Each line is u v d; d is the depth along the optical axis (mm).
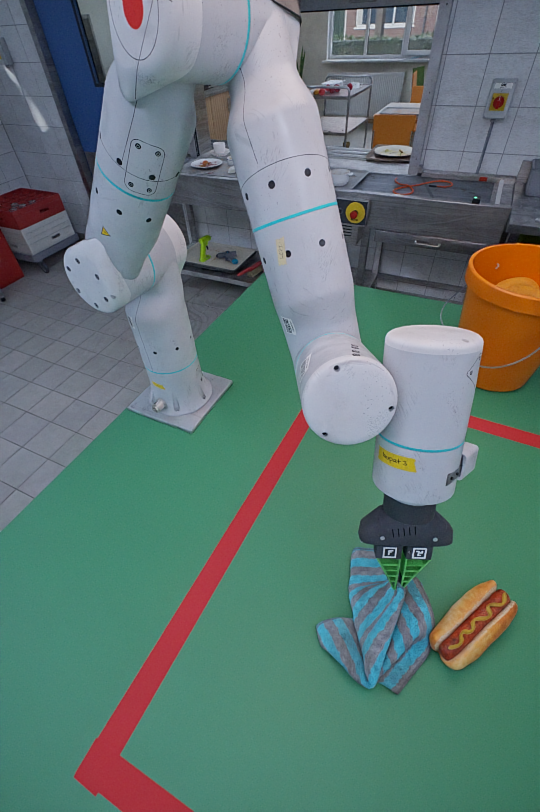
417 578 643
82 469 847
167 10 313
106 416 2212
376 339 1125
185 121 434
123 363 2544
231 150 419
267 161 395
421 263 2632
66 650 604
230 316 1246
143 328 773
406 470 429
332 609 628
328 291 445
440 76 1973
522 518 722
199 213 3129
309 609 630
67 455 2025
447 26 1822
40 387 2414
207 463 843
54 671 585
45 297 3206
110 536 734
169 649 599
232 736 524
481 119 2014
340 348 413
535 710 528
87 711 550
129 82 379
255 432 899
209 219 3126
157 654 595
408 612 595
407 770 493
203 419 935
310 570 673
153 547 715
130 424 934
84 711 550
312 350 454
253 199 423
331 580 660
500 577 651
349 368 380
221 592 654
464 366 377
